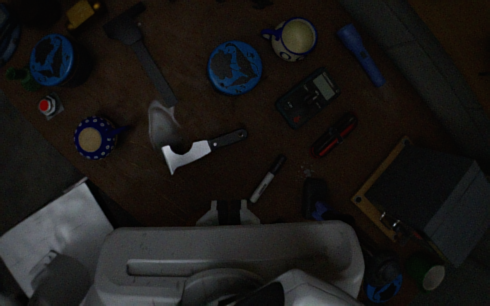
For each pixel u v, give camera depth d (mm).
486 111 547
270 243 229
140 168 680
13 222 1455
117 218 1555
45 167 1453
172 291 190
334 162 750
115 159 668
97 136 573
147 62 642
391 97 750
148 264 214
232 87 572
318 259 216
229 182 717
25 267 786
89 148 574
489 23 367
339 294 129
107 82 640
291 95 677
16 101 607
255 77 576
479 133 662
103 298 187
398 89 750
